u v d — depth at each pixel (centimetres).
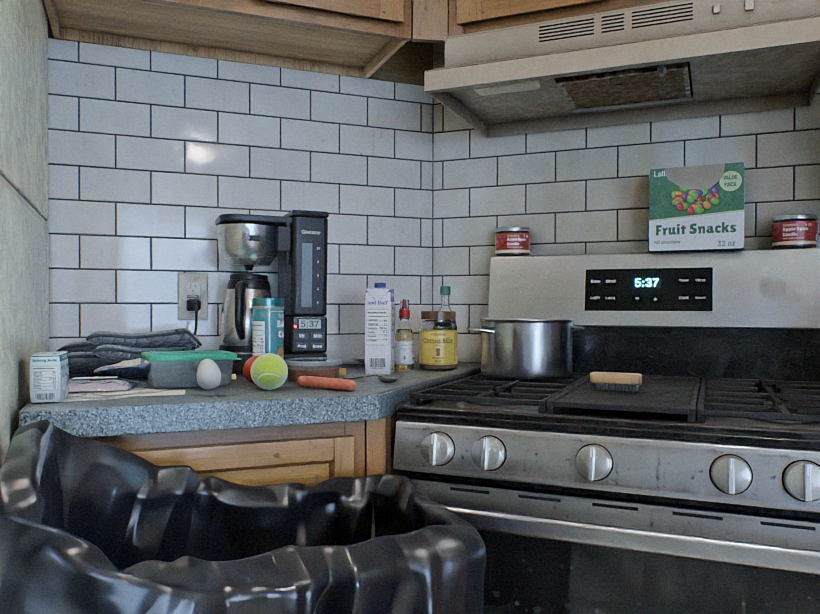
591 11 147.9
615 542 104.9
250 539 105.3
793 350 151.2
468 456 118.3
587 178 177.9
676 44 128.1
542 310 170.9
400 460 123.0
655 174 160.5
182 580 75.0
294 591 74.9
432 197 194.7
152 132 167.4
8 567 72.5
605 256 166.8
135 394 119.4
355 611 79.6
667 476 105.8
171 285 169.4
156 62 167.5
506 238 176.5
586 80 148.1
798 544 100.5
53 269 159.9
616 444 109.3
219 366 153.3
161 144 168.1
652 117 171.0
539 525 109.4
